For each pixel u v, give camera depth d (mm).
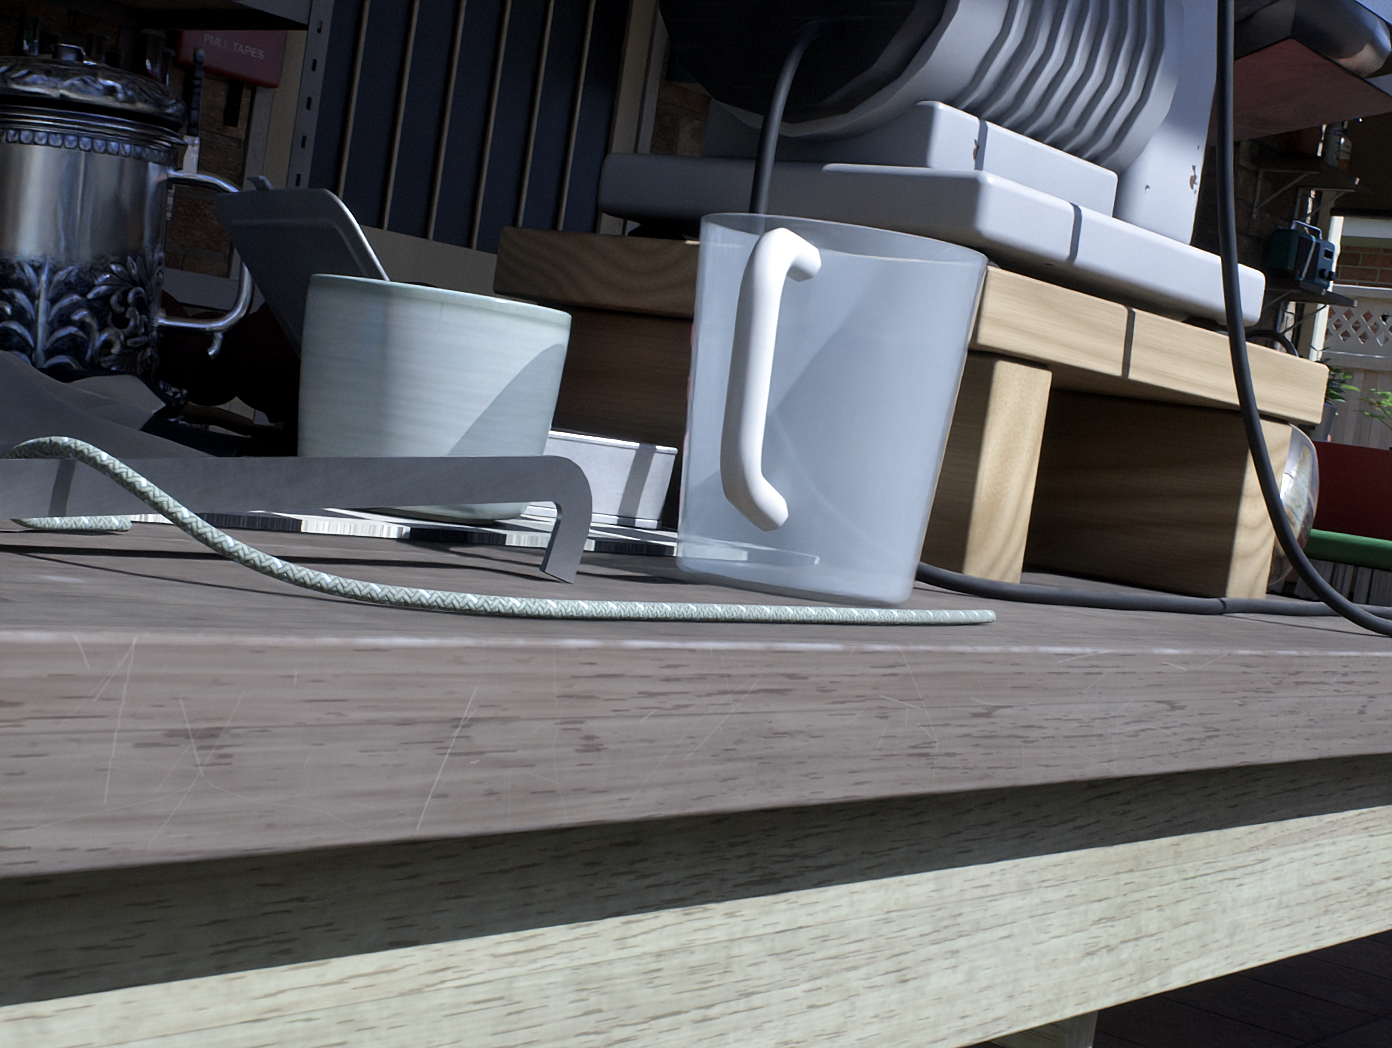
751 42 869
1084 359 842
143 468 452
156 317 879
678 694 462
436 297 652
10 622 338
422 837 406
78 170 837
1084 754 617
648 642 453
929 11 830
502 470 538
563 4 3695
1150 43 952
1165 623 773
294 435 1081
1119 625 724
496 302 657
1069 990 698
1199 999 3447
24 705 332
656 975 521
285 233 799
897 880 603
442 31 3482
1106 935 714
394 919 446
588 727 440
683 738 466
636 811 456
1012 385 809
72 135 835
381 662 391
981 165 884
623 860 504
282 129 3239
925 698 543
